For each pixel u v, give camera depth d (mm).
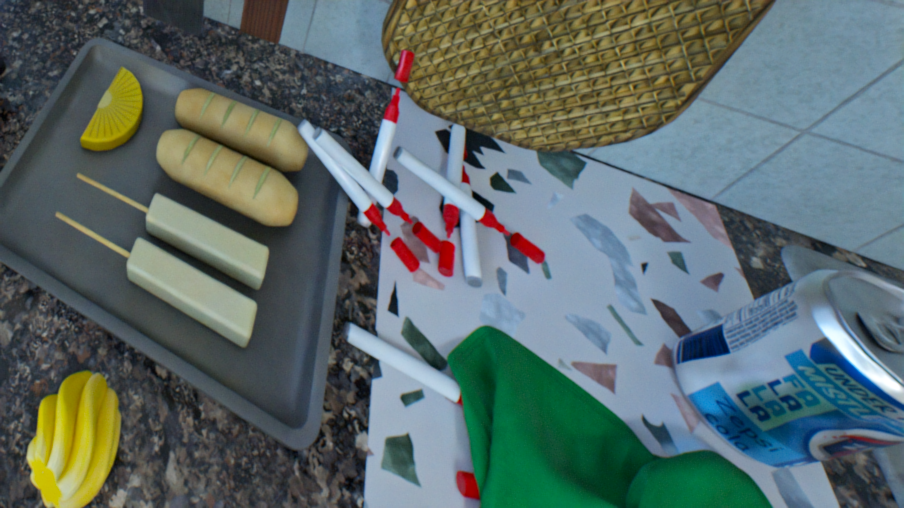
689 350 335
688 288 381
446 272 383
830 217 391
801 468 309
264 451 317
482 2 359
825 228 397
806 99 355
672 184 437
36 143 458
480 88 404
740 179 407
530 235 410
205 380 324
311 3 510
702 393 321
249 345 354
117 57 528
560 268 392
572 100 373
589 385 339
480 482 294
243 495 303
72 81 503
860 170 364
